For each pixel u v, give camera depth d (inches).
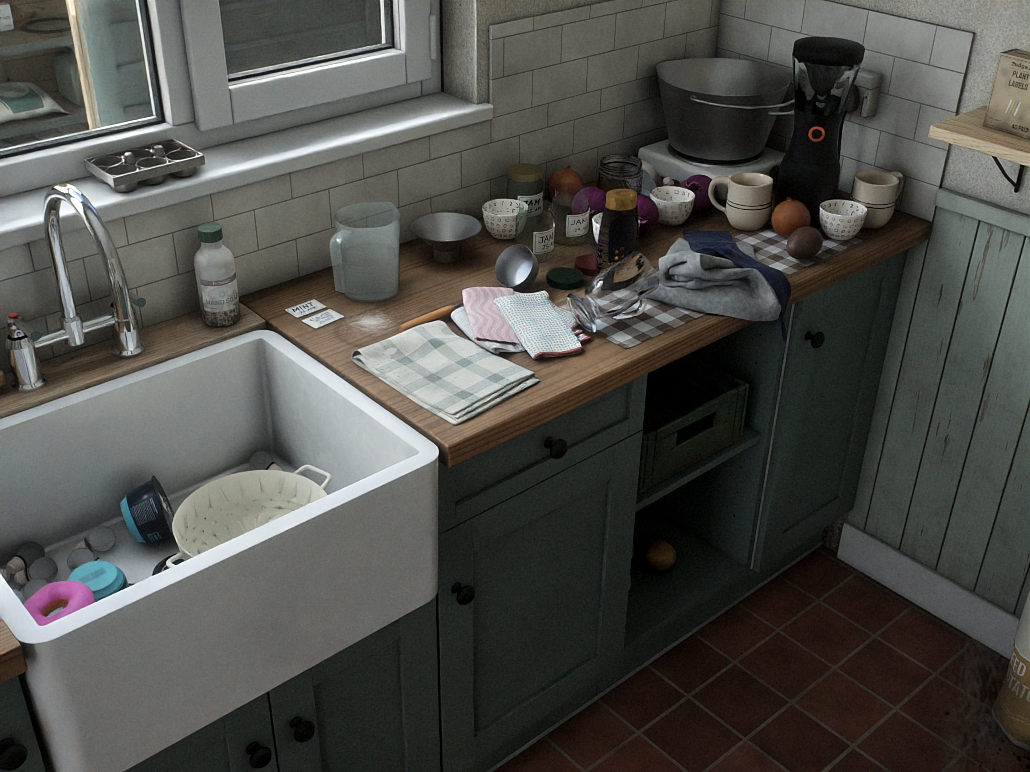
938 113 87.22
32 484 67.51
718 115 90.53
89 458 69.38
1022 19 80.38
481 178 88.70
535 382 68.89
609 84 93.93
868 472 104.20
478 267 82.67
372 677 69.93
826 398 95.06
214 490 69.29
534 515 73.77
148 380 69.98
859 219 85.89
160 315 74.72
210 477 76.04
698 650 99.38
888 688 95.86
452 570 70.38
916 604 104.73
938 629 101.97
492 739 81.40
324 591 61.25
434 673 73.50
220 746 63.44
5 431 65.06
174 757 60.96
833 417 97.35
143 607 53.36
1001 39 81.98
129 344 70.80
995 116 79.41
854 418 99.86
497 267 79.86
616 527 80.91
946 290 91.84
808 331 87.74
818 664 98.13
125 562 68.92
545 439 71.79
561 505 75.87
